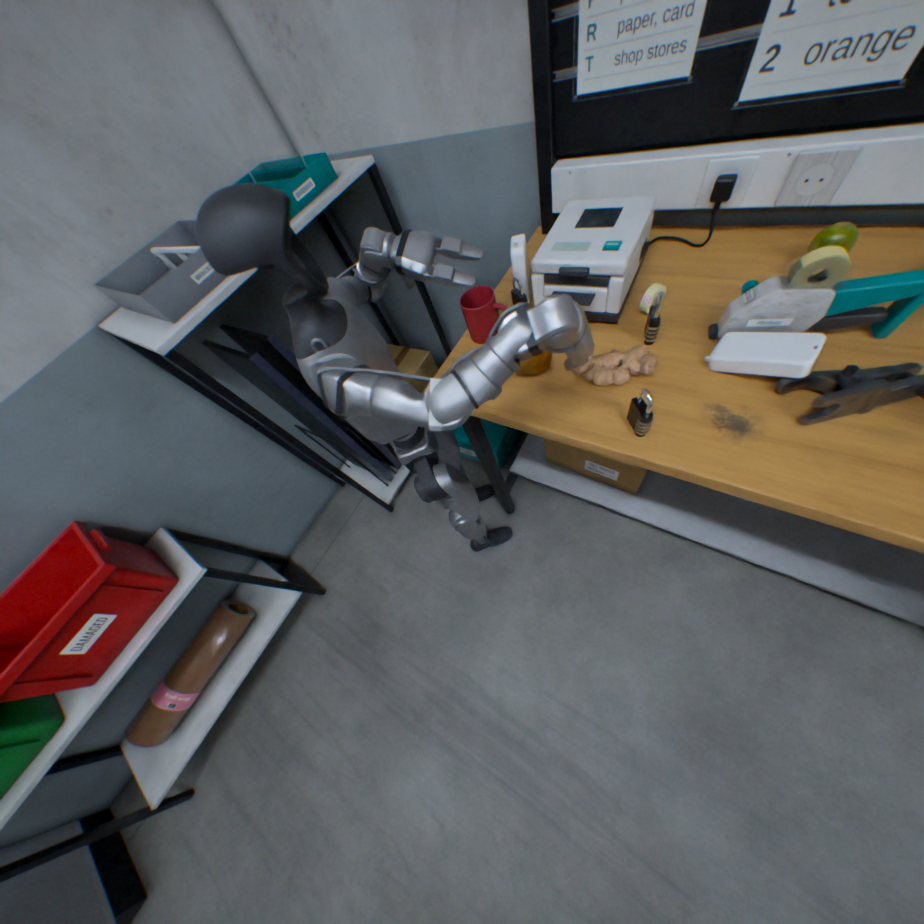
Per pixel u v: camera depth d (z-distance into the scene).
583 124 0.688
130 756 1.252
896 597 0.851
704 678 1.042
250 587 1.479
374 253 0.610
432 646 1.303
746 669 1.026
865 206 0.624
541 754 1.058
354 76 0.860
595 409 0.593
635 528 1.314
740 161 0.599
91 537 0.913
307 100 0.974
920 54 0.456
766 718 0.964
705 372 0.570
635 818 0.937
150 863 1.201
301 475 1.600
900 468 0.426
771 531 0.994
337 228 1.355
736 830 0.879
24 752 0.832
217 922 1.071
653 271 0.725
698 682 1.041
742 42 0.516
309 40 0.840
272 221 0.392
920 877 0.772
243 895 1.087
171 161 0.905
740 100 0.563
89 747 1.203
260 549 1.541
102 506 1.016
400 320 1.718
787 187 0.598
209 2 0.870
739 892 0.830
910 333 0.508
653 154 0.672
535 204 0.909
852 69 0.489
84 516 0.989
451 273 0.600
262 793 1.214
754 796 0.899
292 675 1.395
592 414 0.590
